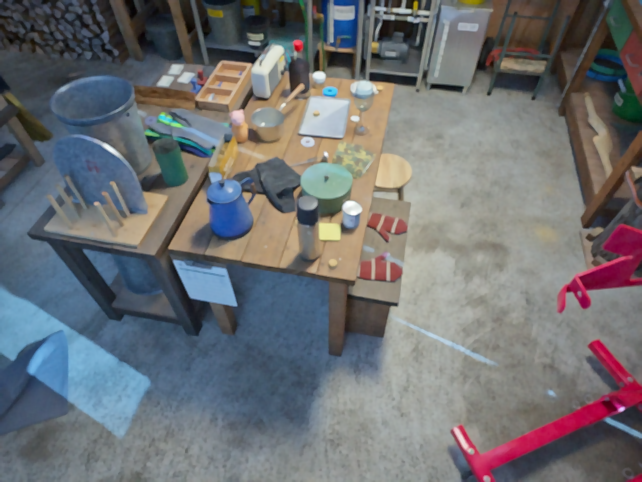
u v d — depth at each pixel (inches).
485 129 126.55
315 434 74.04
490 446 72.90
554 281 93.46
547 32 133.55
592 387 79.16
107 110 72.44
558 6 127.83
